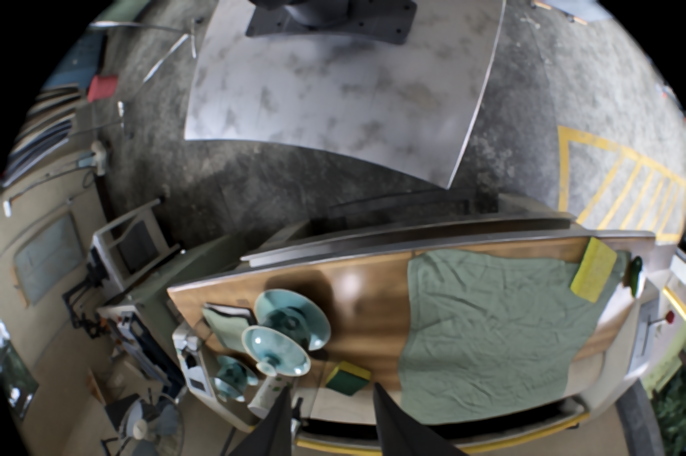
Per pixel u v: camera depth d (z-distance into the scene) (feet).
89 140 2.368
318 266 0.839
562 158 2.210
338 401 1.378
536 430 1.060
